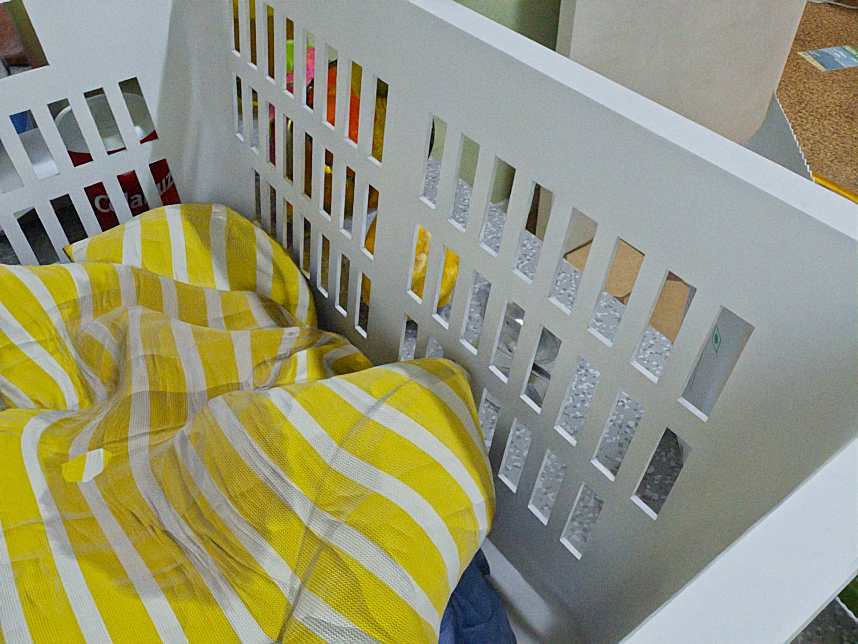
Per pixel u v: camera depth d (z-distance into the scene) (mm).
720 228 212
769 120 281
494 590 304
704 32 1708
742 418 226
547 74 247
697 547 249
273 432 279
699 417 239
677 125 222
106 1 412
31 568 248
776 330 208
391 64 312
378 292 382
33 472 277
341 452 276
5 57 714
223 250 420
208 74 455
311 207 413
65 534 265
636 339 250
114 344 330
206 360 314
